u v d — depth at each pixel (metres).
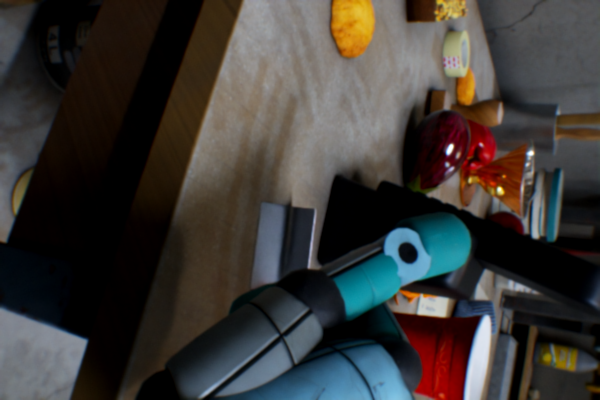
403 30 0.498
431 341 0.395
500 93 1.023
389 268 0.188
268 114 0.313
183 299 0.264
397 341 0.173
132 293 0.247
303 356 0.157
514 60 0.906
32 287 0.308
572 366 1.857
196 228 0.267
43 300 0.301
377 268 0.186
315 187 0.374
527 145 0.722
